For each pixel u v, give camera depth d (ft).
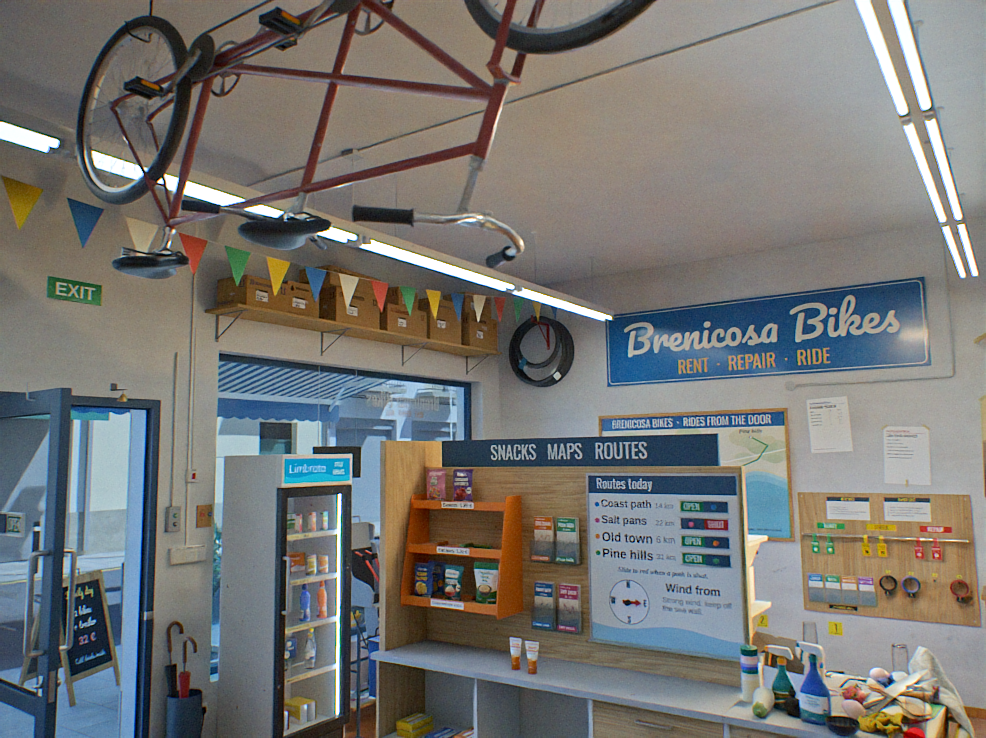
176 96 8.091
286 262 14.509
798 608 19.844
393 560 12.920
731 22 9.929
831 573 19.430
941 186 11.684
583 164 14.722
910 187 16.251
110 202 8.712
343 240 13.746
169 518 15.330
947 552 18.074
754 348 20.989
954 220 13.426
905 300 19.025
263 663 15.304
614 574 11.562
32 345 13.577
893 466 18.901
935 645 18.094
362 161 14.428
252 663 15.484
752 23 9.958
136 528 15.638
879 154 14.418
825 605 19.445
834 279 20.038
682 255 21.591
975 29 10.170
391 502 12.985
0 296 13.207
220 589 16.234
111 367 14.729
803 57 10.834
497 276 17.344
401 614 12.984
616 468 11.736
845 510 19.372
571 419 24.007
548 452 12.452
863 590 18.903
